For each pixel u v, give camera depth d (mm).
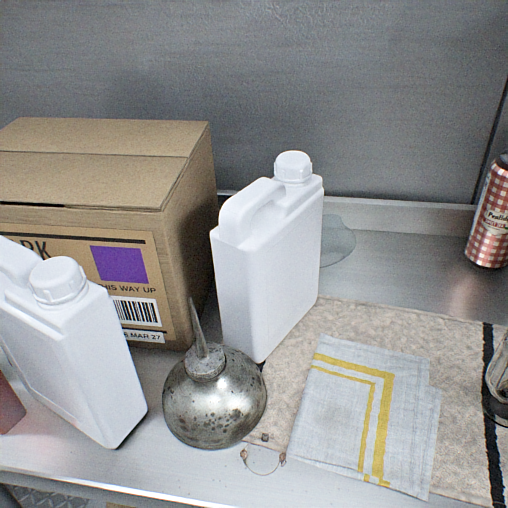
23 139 646
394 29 669
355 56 701
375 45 687
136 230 516
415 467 492
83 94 824
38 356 468
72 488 510
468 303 695
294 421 546
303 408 548
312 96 751
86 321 420
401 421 536
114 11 725
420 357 612
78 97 829
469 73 687
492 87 693
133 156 590
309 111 768
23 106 862
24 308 420
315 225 594
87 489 504
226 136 824
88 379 446
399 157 789
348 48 696
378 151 789
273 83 750
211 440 513
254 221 527
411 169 799
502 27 643
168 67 765
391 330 653
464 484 480
